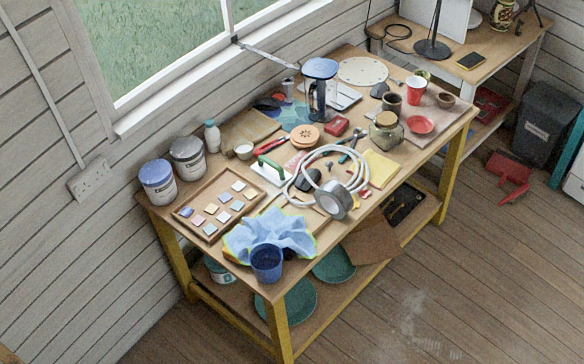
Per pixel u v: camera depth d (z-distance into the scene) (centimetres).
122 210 180.7
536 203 275.9
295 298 227.3
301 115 193.8
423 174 281.7
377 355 240.7
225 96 182.9
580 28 221.1
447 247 263.2
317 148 184.4
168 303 245.3
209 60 166.2
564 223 271.2
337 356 240.6
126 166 167.7
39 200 145.0
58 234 161.3
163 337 244.4
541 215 272.7
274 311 174.1
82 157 149.0
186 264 224.5
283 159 184.7
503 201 266.5
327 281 228.9
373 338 243.9
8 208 136.4
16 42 105.5
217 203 176.0
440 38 214.7
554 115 247.6
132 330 234.2
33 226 149.5
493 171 282.1
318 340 243.5
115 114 152.0
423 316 248.3
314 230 170.2
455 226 268.3
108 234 182.6
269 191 178.8
